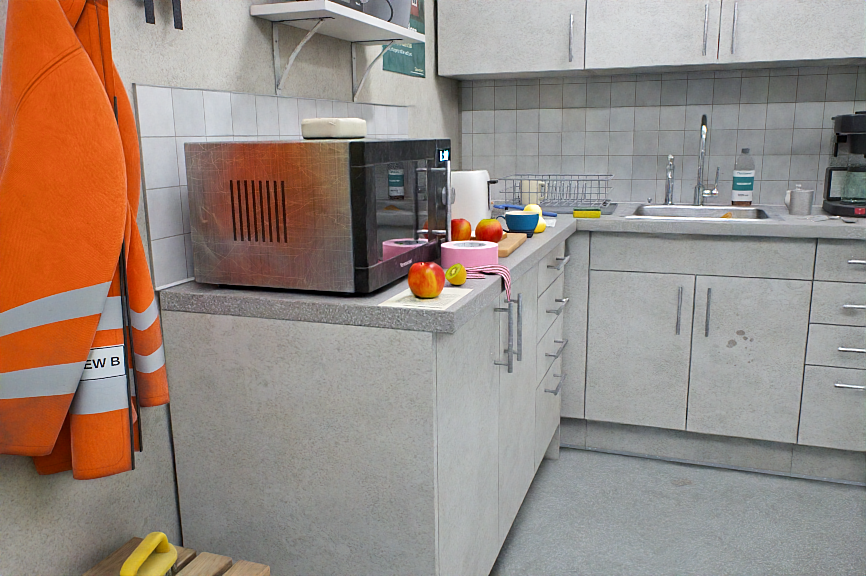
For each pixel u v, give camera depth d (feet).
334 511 4.586
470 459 5.032
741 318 8.006
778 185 9.345
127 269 3.872
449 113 10.231
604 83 9.809
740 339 8.055
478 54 9.251
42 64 3.305
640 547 6.986
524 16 8.964
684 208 9.395
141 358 3.938
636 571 6.605
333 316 4.297
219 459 4.819
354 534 4.570
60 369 3.466
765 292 7.868
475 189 6.833
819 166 9.142
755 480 8.289
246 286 4.790
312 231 4.358
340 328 4.297
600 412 8.776
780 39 8.083
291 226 4.400
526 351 6.648
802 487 8.112
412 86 8.838
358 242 4.268
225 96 5.291
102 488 4.409
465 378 4.796
